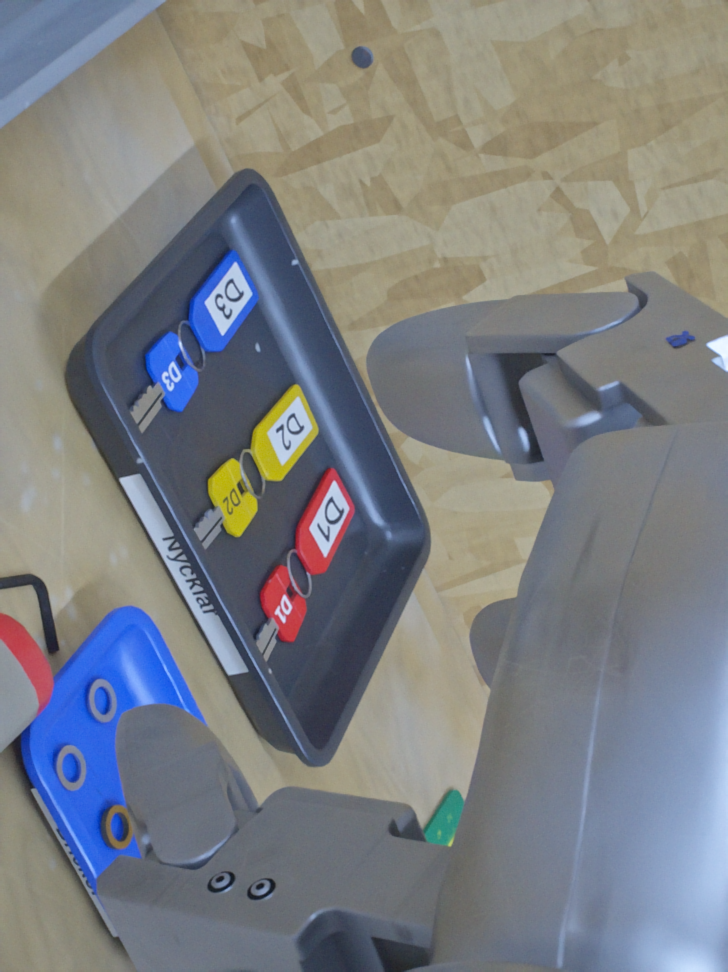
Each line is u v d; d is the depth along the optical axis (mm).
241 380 621
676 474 192
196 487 581
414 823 209
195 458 584
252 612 596
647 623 174
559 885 161
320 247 663
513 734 175
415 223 645
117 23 527
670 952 153
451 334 267
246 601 594
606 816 163
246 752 580
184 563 547
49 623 498
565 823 165
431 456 700
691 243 615
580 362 235
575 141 607
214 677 573
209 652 573
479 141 619
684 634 171
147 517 541
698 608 172
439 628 731
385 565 678
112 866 216
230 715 576
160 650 524
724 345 226
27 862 473
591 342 240
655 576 178
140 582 546
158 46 624
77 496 527
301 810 213
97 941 492
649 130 597
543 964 157
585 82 595
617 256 627
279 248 638
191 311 597
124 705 521
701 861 158
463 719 733
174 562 548
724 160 594
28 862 473
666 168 603
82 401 526
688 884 157
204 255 616
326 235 659
